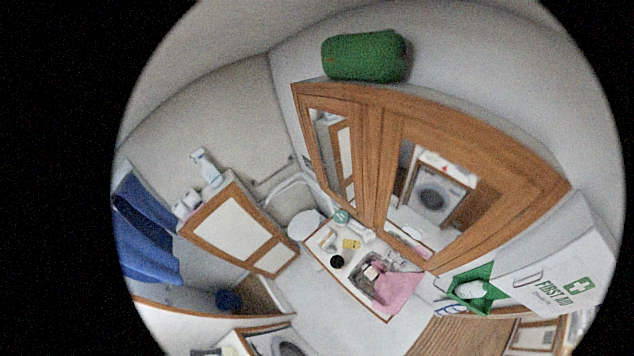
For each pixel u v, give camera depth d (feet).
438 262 1.401
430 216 1.111
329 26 0.897
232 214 2.497
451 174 0.771
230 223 2.521
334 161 1.647
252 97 2.182
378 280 3.009
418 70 0.842
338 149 1.433
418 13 0.497
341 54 0.744
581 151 0.269
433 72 0.785
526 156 0.398
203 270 2.519
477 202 0.739
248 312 3.263
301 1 0.389
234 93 1.810
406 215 1.332
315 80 1.122
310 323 3.872
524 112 0.517
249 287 3.897
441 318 3.959
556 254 0.421
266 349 1.783
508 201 0.566
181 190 1.614
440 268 1.447
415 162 0.906
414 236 1.453
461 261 1.118
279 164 3.730
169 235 1.182
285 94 2.328
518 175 0.467
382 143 0.972
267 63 1.941
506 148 0.456
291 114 2.674
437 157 0.773
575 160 0.332
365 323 4.014
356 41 0.628
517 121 0.587
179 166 1.430
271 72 2.140
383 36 0.548
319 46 1.153
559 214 0.523
